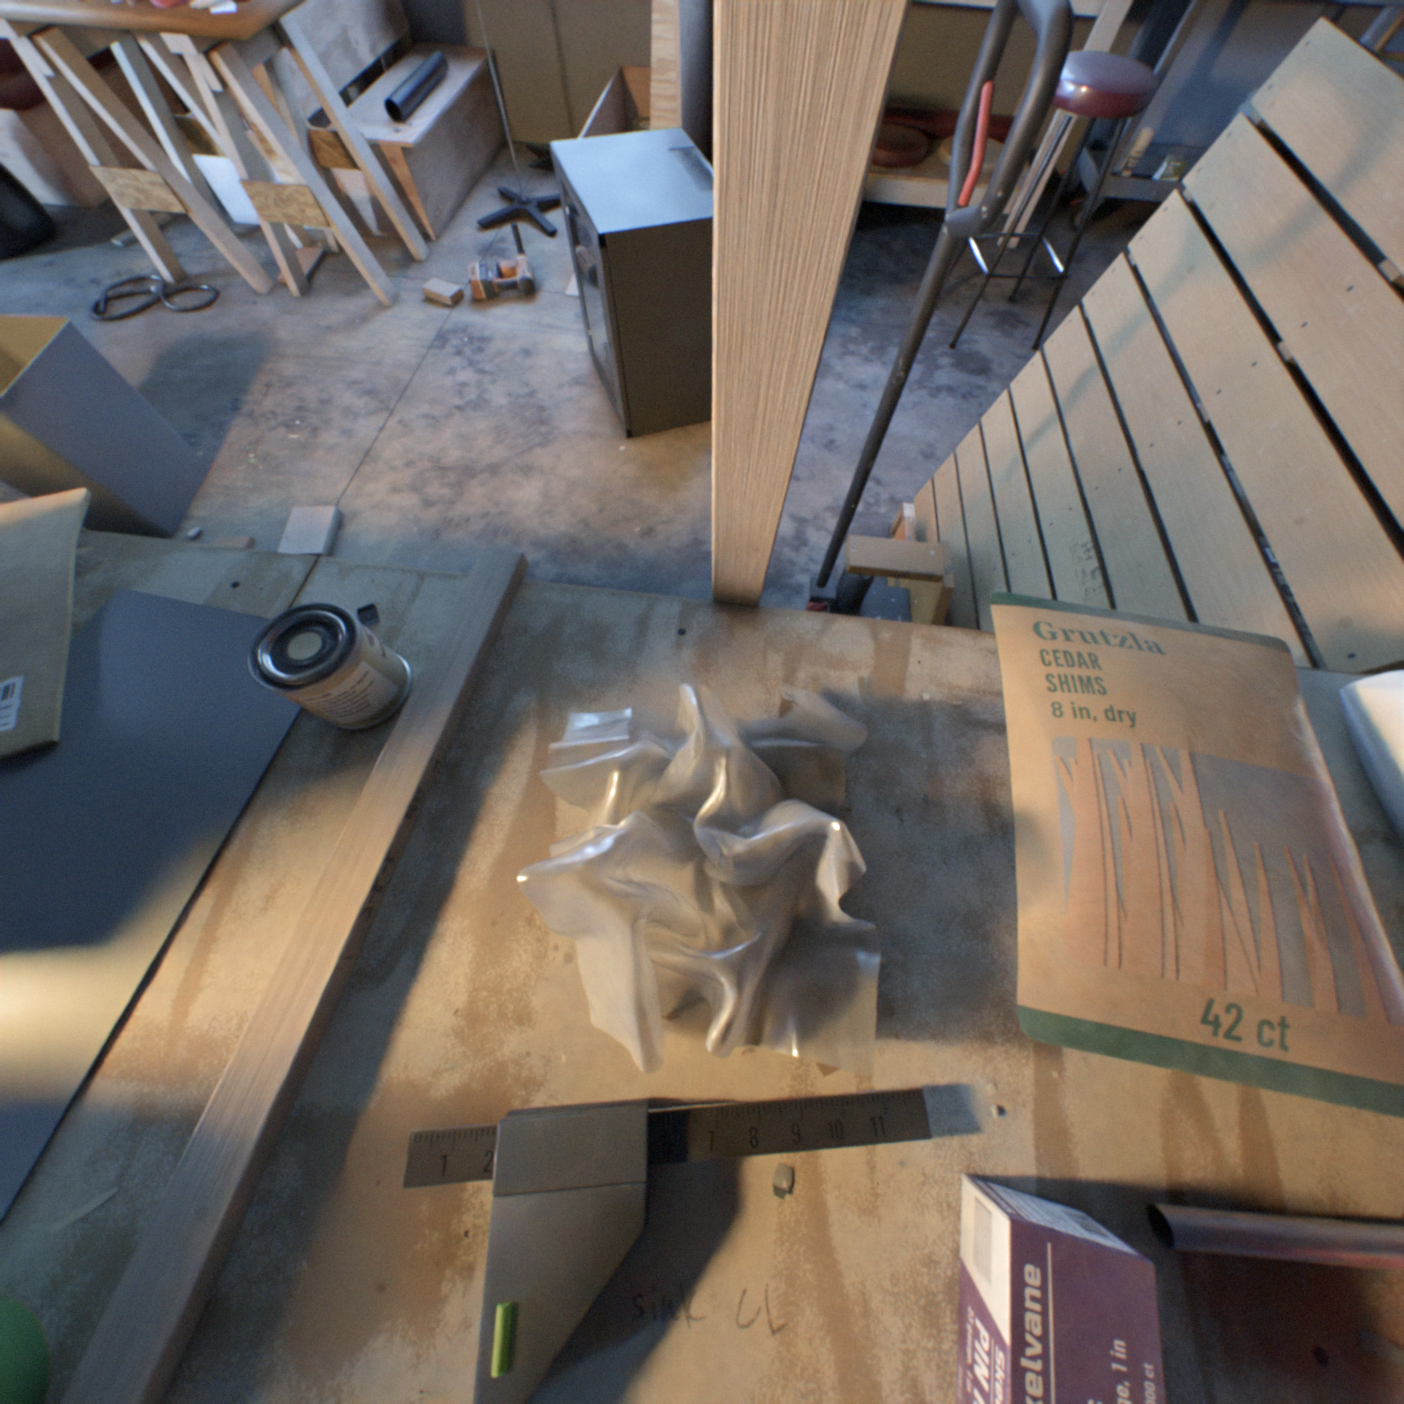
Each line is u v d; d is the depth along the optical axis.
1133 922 0.302
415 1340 0.255
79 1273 0.262
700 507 1.776
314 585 0.450
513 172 2.820
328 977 0.305
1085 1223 0.265
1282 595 0.649
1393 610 0.546
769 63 0.120
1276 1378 0.258
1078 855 0.320
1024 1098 0.305
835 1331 0.261
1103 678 0.371
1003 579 1.146
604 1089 0.301
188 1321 0.249
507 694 0.410
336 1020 0.312
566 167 1.495
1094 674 0.374
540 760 0.387
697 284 1.532
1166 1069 0.314
